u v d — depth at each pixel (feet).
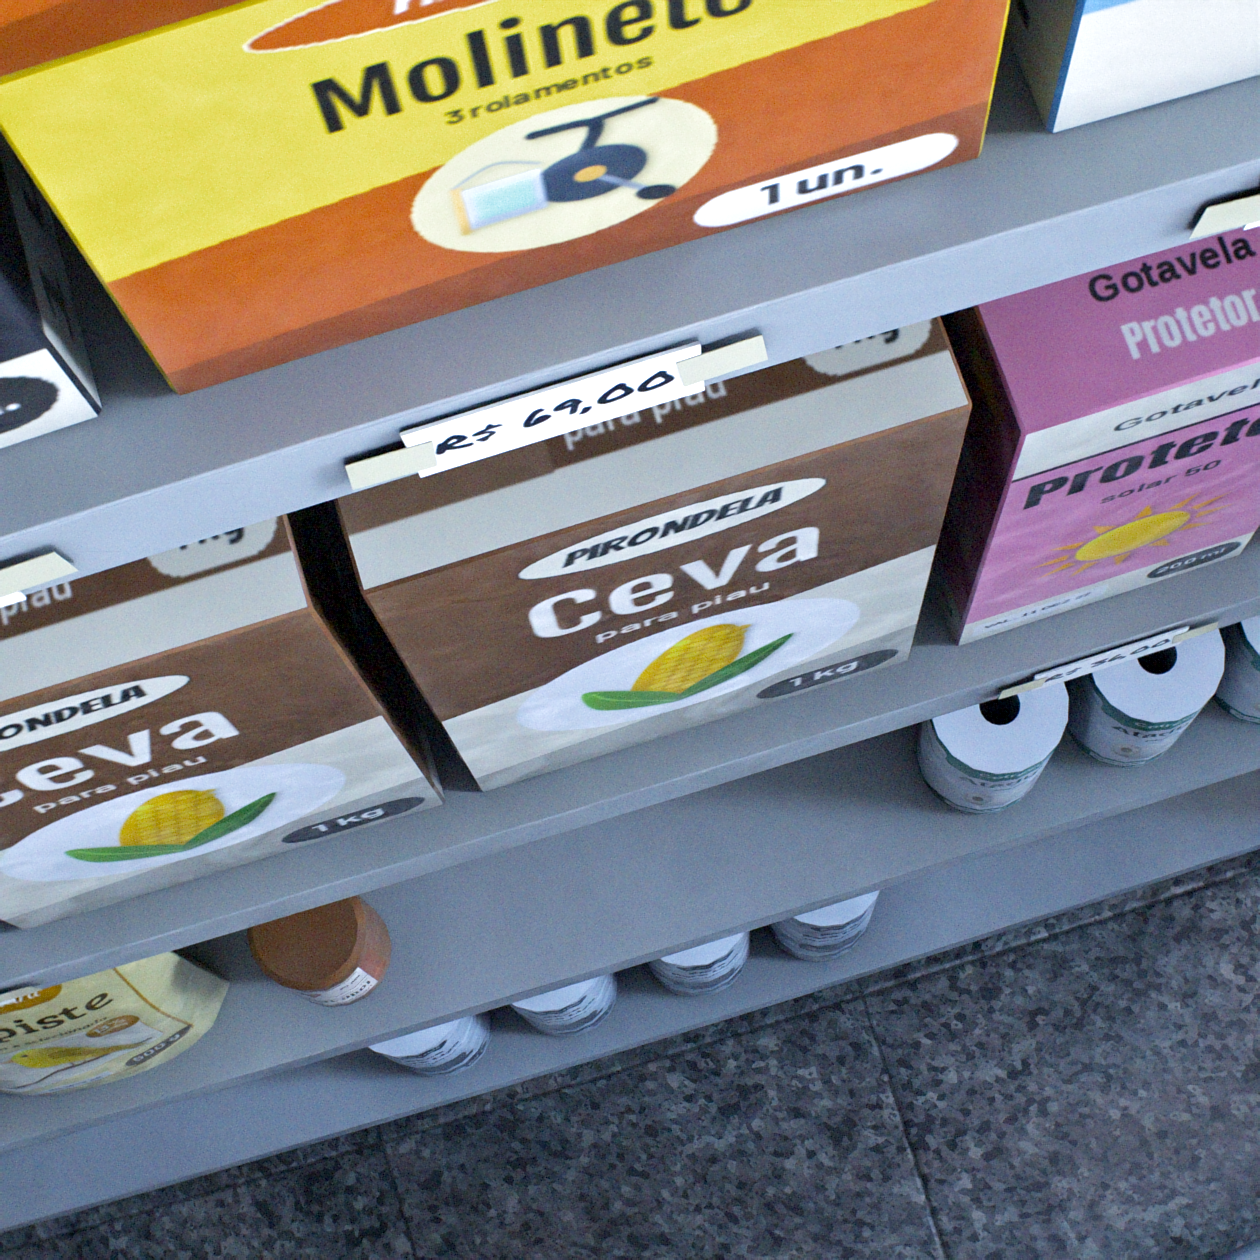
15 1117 3.613
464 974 3.634
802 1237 5.112
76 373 1.231
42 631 1.700
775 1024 5.219
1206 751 3.659
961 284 1.336
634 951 3.630
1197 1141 5.119
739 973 4.891
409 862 2.423
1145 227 1.333
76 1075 3.488
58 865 2.192
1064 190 1.286
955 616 2.376
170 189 1.060
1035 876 4.939
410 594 1.729
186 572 1.705
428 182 1.130
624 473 1.707
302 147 1.061
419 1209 5.162
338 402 1.277
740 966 4.795
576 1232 5.136
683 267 1.285
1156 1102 5.142
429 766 2.347
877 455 1.749
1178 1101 5.140
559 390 1.295
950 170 1.291
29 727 1.759
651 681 2.194
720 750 2.426
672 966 4.430
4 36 0.903
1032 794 3.657
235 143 1.039
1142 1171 5.110
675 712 2.343
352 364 1.281
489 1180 5.170
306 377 1.281
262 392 1.280
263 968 3.275
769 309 1.287
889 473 1.800
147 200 1.063
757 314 1.289
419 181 1.126
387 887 3.669
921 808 3.660
